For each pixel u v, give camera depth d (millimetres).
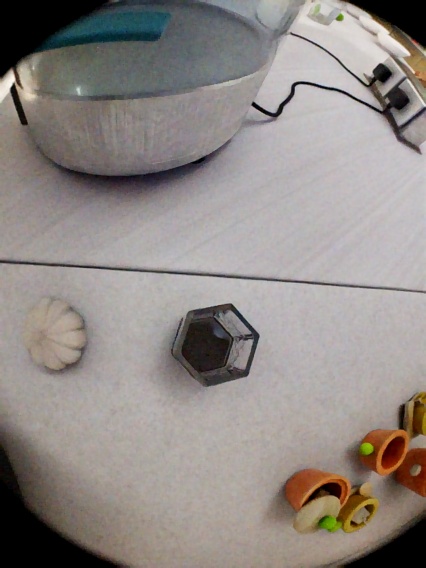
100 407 195
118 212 234
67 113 134
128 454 191
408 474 225
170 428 207
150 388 211
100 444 187
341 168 322
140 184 245
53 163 224
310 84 354
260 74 168
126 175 218
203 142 215
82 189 228
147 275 230
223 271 249
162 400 211
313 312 265
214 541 185
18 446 159
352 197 315
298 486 198
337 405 252
